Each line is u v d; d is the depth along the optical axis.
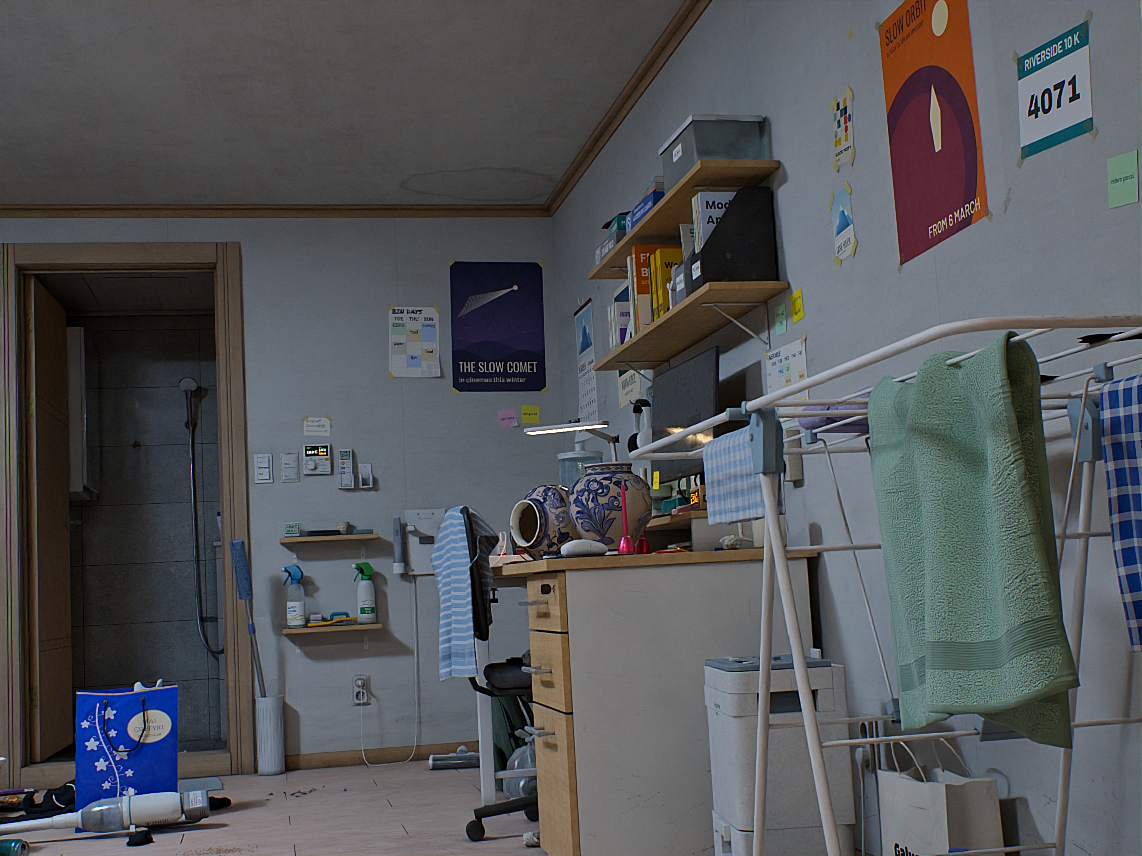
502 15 4.113
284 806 4.718
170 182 5.554
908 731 2.894
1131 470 1.827
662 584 3.239
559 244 6.072
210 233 5.916
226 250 5.906
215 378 7.464
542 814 3.463
